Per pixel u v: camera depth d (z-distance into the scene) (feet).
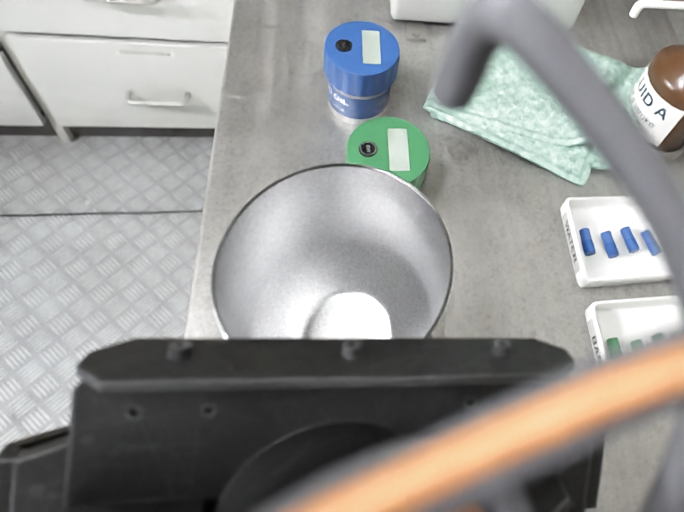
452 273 0.605
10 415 3.678
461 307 1.748
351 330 0.817
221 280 0.587
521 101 2.223
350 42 1.871
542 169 2.119
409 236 0.747
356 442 0.432
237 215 0.601
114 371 0.398
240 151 1.881
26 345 3.917
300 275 0.798
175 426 0.424
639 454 1.618
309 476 0.394
